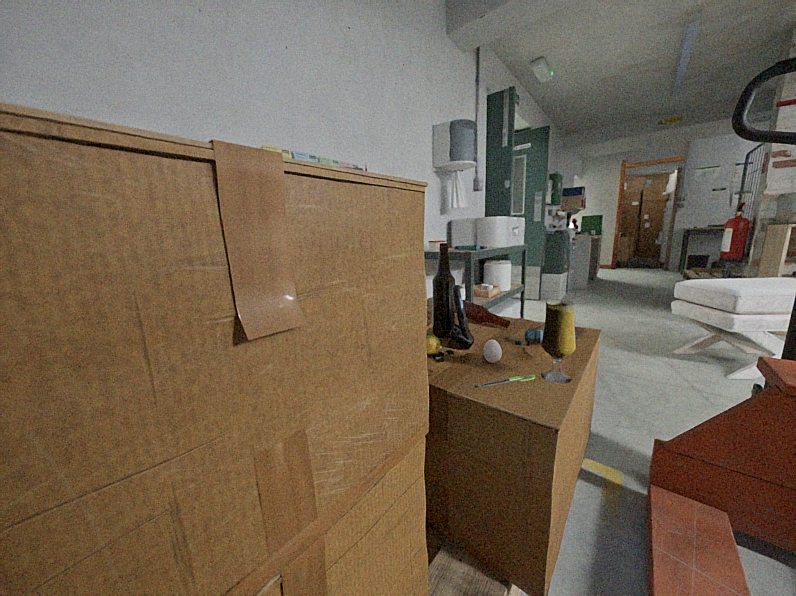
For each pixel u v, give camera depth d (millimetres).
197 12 856
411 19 1582
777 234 2188
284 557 276
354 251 308
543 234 3392
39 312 152
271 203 235
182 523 211
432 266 1977
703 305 1726
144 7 767
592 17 2039
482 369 682
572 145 4484
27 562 155
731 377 1582
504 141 2379
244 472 243
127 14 744
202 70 879
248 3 958
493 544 593
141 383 188
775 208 2351
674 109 3698
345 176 284
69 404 164
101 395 174
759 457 711
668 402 1402
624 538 793
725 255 2599
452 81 1954
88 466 171
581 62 2588
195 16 853
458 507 637
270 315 236
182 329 200
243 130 984
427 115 1775
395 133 1569
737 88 3177
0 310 142
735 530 801
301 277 261
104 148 162
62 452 163
